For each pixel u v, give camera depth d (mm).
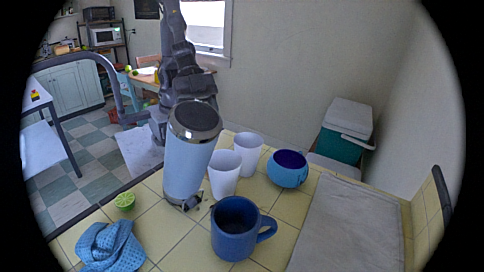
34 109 1147
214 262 324
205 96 456
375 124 1574
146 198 430
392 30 1244
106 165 1800
